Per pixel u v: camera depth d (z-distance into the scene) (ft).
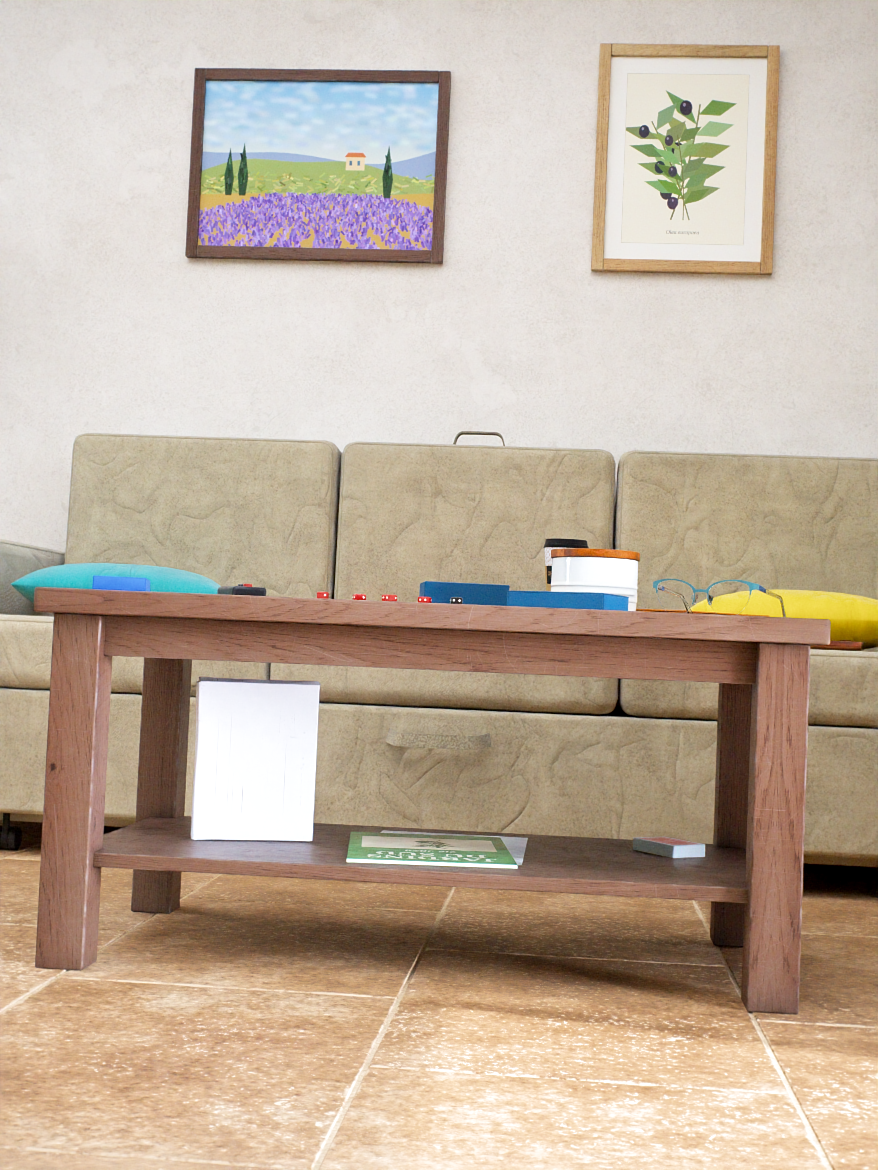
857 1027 5.834
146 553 11.766
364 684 9.208
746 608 9.831
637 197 12.157
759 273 12.031
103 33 12.614
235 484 11.764
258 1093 4.648
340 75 12.357
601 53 12.195
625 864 6.642
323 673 9.231
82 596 6.234
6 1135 4.161
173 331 12.451
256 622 6.304
